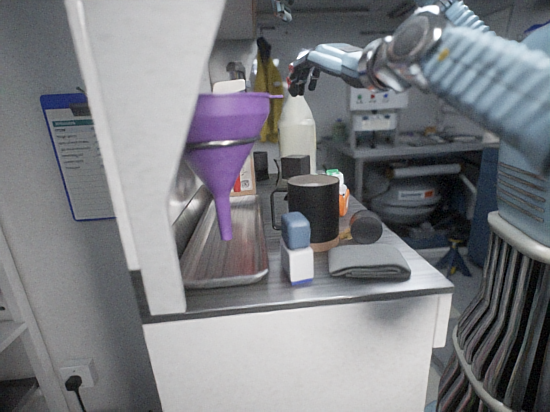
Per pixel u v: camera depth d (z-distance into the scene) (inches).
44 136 28.11
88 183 29.55
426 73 11.26
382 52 13.63
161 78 10.34
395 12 103.02
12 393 34.38
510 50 8.75
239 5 24.70
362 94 76.65
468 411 25.90
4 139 27.86
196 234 19.72
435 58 11.03
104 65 10.05
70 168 28.96
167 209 12.07
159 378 14.27
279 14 23.82
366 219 18.29
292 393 15.37
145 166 11.19
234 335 13.93
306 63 18.36
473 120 10.23
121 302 34.24
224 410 15.28
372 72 14.12
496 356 23.27
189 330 13.60
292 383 15.17
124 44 9.92
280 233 21.32
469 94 9.45
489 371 23.53
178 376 14.34
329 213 17.68
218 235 21.15
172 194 17.82
